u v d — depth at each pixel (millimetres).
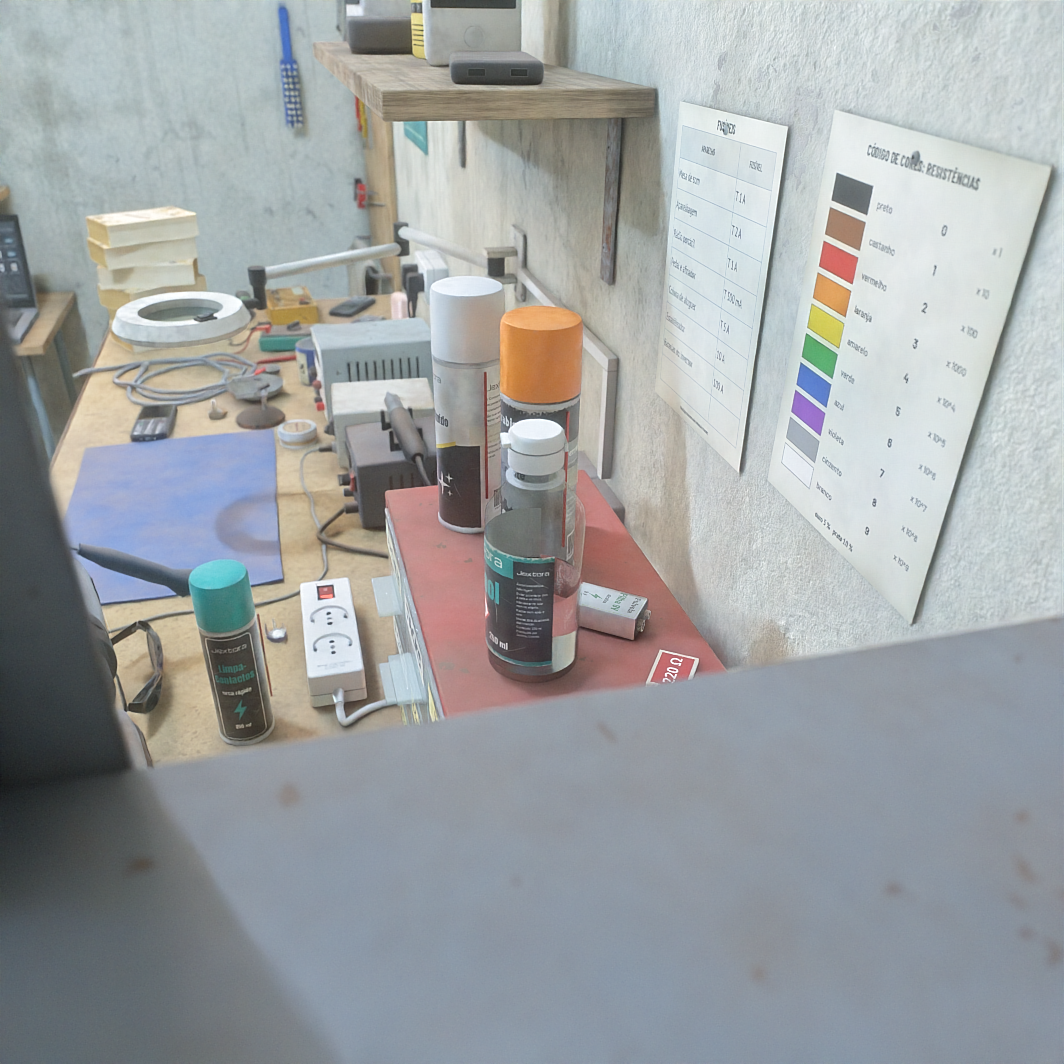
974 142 371
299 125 2454
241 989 141
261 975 143
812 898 156
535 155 984
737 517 619
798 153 495
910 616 444
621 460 833
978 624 402
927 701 201
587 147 821
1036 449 358
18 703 169
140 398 1610
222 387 1660
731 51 552
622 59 718
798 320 510
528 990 141
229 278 2654
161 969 143
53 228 2475
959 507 405
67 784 177
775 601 581
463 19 813
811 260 491
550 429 475
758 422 574
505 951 147
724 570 649
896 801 176
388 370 1493
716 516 651
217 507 1262
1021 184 347
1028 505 366
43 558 157
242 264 2644
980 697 203
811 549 531
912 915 154
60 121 2359
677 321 670
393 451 1198
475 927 151
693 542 696
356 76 757
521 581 492
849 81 445
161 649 942
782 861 163
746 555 612
